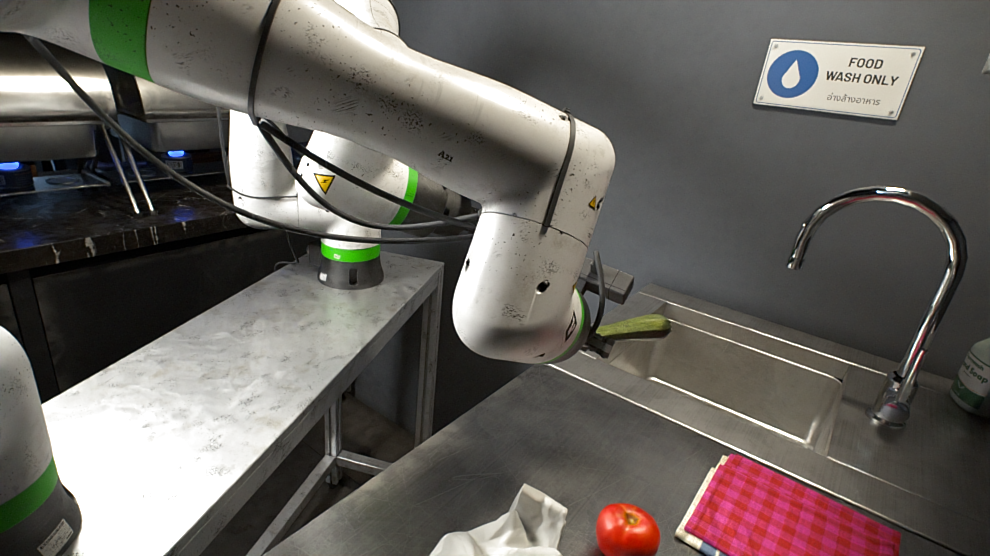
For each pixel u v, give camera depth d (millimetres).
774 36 1046
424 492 633
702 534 598
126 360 892
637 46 1206
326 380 891
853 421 853
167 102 1399
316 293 1191
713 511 636
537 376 887
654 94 1210
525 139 440
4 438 487
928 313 791
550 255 451
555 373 901
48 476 550
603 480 679
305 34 385
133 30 359
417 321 1898
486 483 656
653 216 1281
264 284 1209
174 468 685
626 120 1263
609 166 479
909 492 714
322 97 405
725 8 1084
